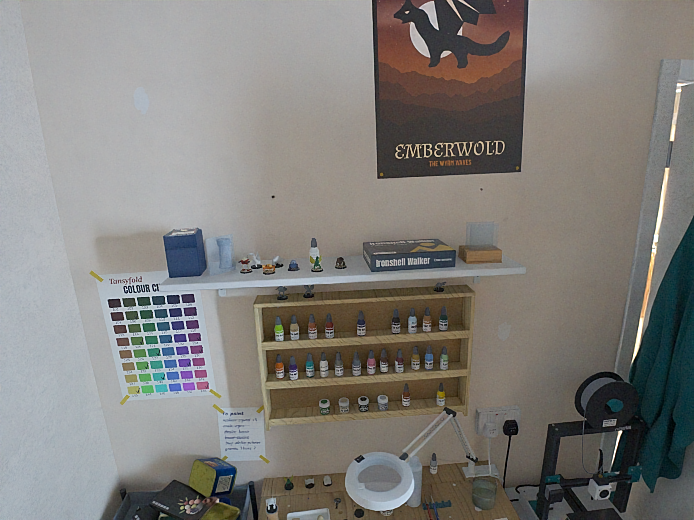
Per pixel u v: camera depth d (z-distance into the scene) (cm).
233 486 126.2
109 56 100.7
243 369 126.4
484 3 103.7
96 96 102.9
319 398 130.4
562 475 147.5
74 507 108.9
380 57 105.5
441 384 127.3
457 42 105.8
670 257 119.5
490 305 126.7
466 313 122.3
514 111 111.5
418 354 125.8
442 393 127.6
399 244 111.4
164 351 122.9
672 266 107.7
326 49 104.1
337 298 115.6
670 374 109.5
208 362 124.9
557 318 129.7
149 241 113.9
